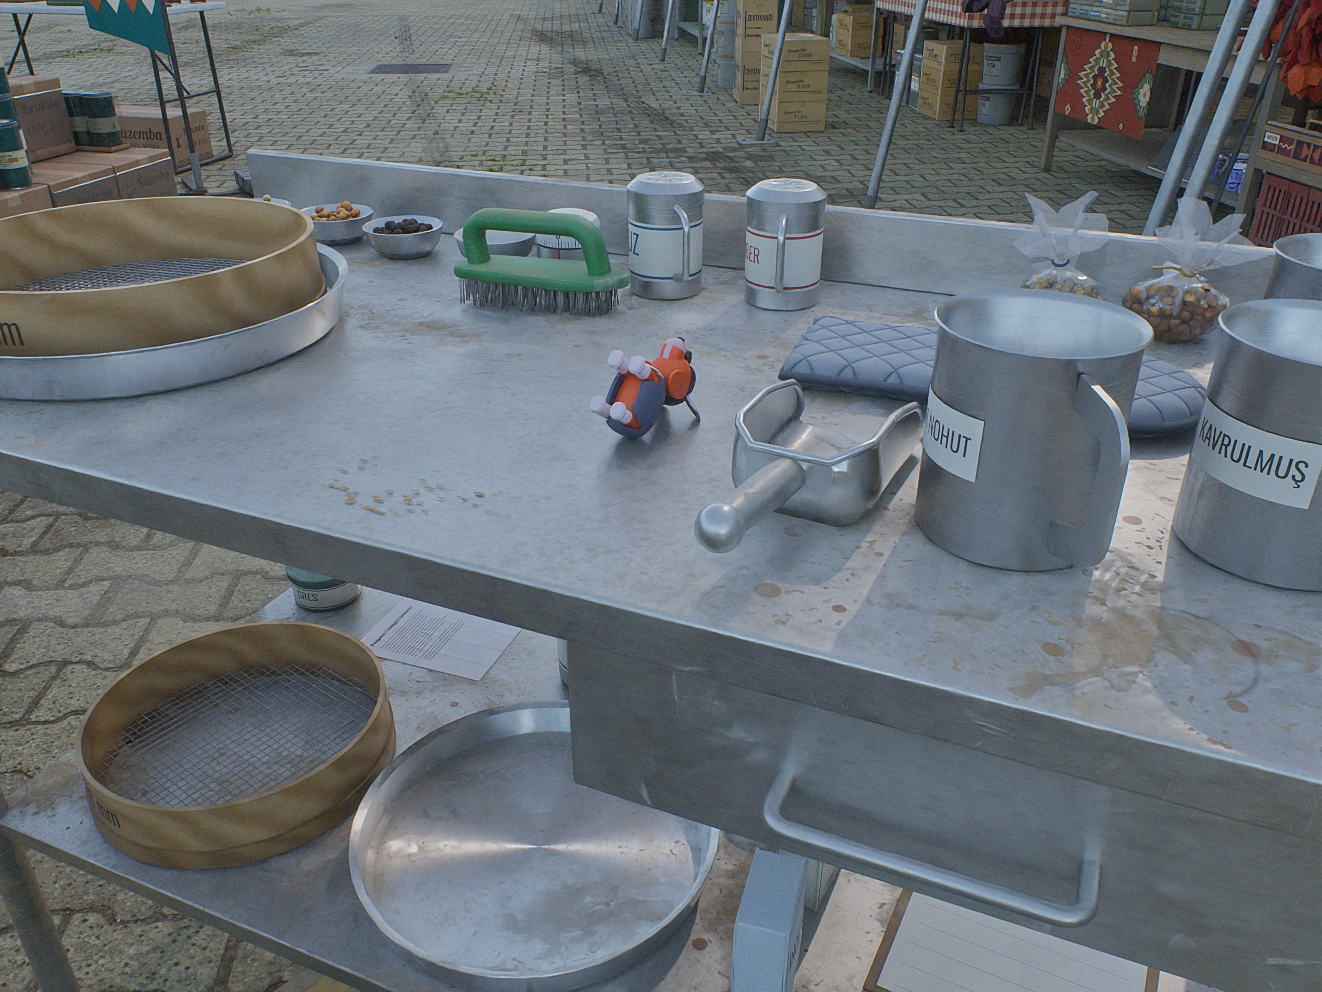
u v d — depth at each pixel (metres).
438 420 0.750
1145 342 0.533
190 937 1.382
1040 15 6.326
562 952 0.924
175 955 1.358
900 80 4.317
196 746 1.158
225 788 1.078
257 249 1.019
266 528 0.636
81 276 0.984
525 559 0.587
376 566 0.612
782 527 0.619
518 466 0.687
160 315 0.778
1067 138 5.440
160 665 1.186
